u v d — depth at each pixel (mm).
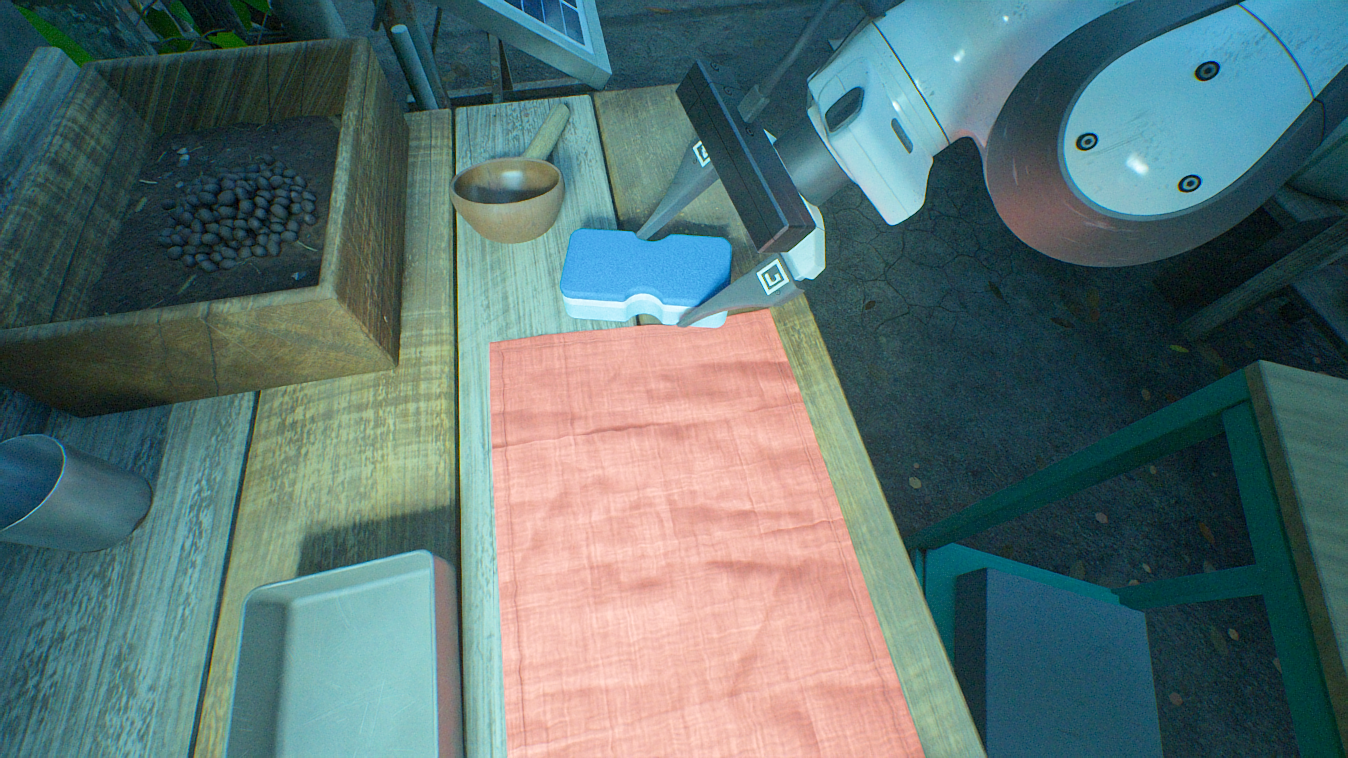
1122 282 1485
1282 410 419
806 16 2092
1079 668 810
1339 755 328
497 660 340
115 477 358
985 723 776
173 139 516
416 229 511
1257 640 1059
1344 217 1174
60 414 415
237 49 477
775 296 376
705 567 366
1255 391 437
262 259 437
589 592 358
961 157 1718
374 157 461
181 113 507
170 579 359
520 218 442
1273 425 416
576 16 821
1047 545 1141
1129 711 784
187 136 519
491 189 504
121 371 374
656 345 450
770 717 325
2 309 360
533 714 325
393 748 314
